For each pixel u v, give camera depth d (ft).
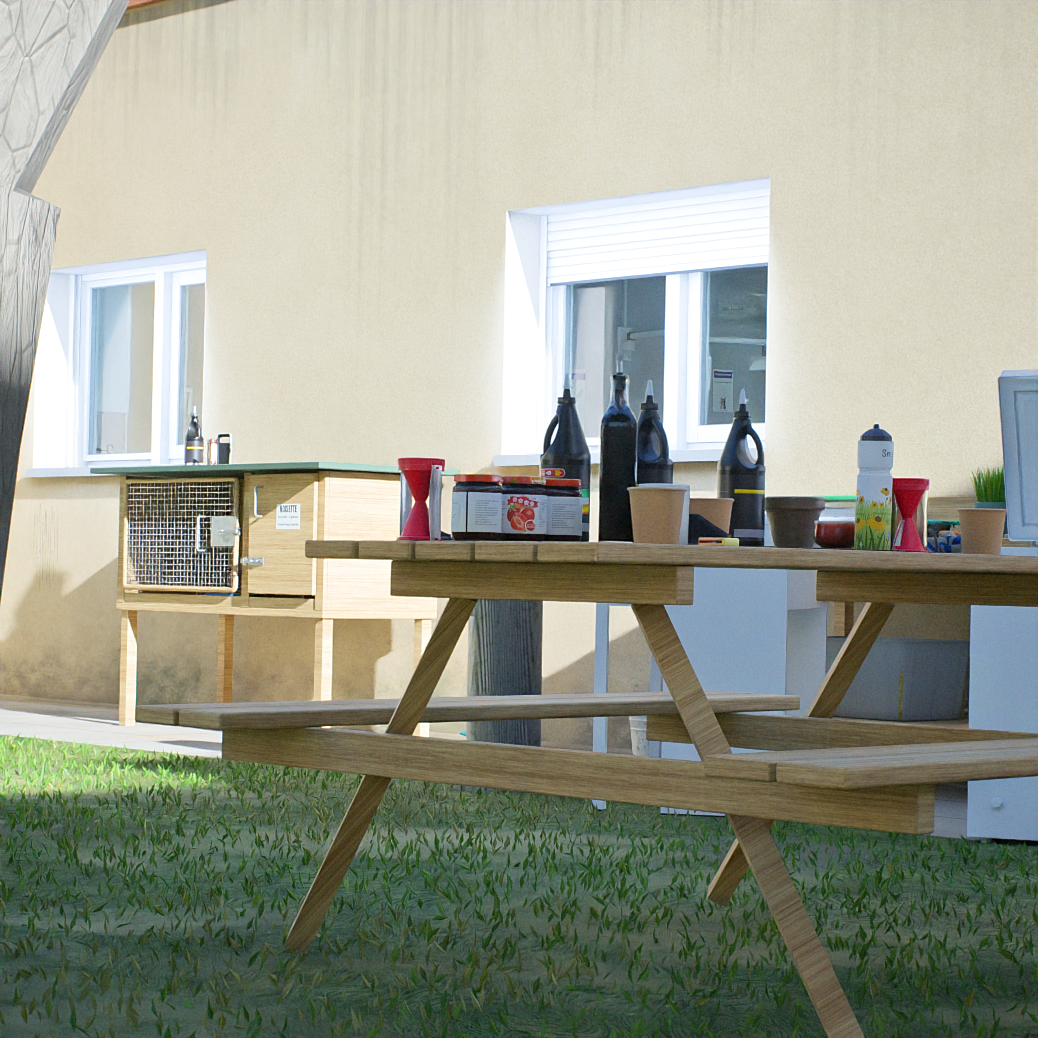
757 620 24.218
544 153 33.414
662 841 21.006
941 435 28.673
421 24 35.242
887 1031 12.924
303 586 33.197
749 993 14.020
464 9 34.614
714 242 32.163
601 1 32.735
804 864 20.402
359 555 13.261
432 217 34.965
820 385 29.954
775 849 12.223
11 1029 12.496
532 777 13.137
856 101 29.684
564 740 32.844
